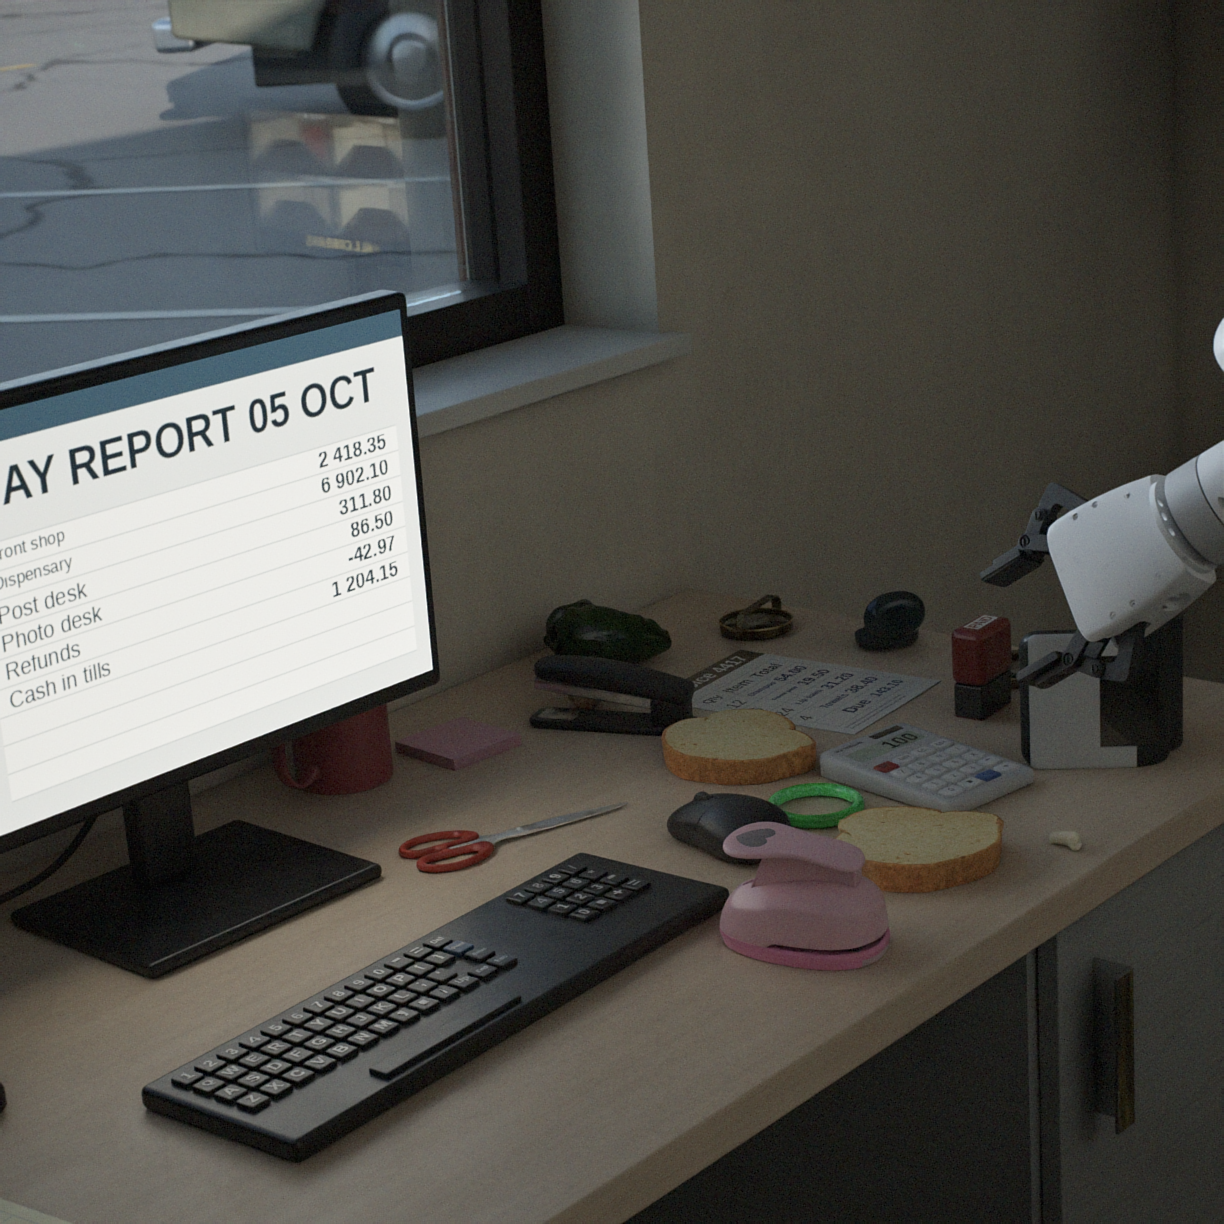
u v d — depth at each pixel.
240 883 1.993
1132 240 3.244
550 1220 1.522
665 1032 1.738
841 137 2.765
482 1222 1.524
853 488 2.875
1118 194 3.203
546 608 2.522
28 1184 1.601
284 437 1.981
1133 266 3.255
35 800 1.866
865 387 2.864
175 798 1.997
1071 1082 2.016
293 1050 1.705
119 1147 1.638
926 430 2.965
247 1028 1.785
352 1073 1.677
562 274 2.649
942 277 2.945
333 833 2.109
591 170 2.587
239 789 2.217
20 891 2.009
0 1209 1.557
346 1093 1.651
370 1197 1.560
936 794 2.067
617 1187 1.563
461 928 1.878
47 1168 1.619
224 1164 1.609
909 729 2.192
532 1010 1.756
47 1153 1.637
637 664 2.458
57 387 1.826
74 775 1.887
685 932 1.885
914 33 2.837
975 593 3.092
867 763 2.128
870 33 2.777
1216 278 3.303
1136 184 3.232
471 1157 1.597
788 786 2.141
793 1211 2.209
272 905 1.950
